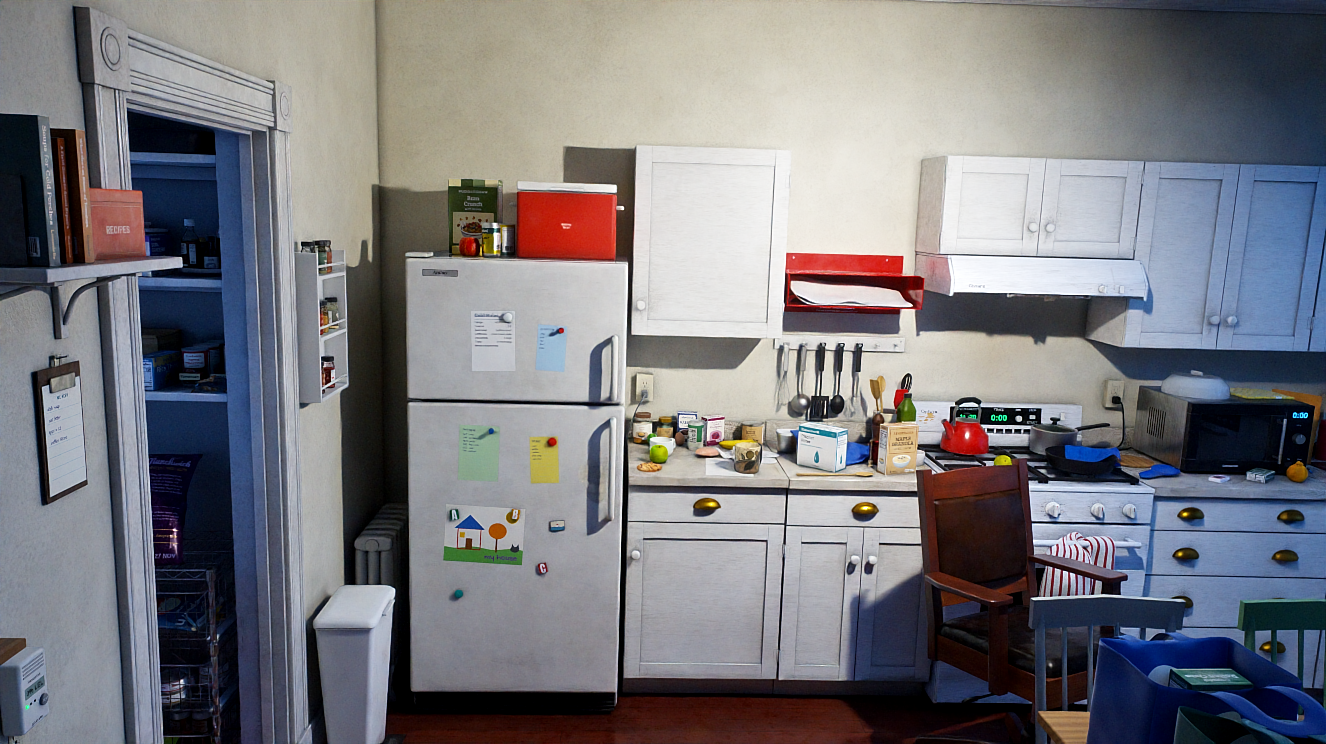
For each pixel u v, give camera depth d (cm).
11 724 151.1
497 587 342.4
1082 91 394.7
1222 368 417.0
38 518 165.0
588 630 346.6
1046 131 396.7
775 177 363.3
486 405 331.5
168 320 305.5
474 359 328.3
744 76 387.7
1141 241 373.6
